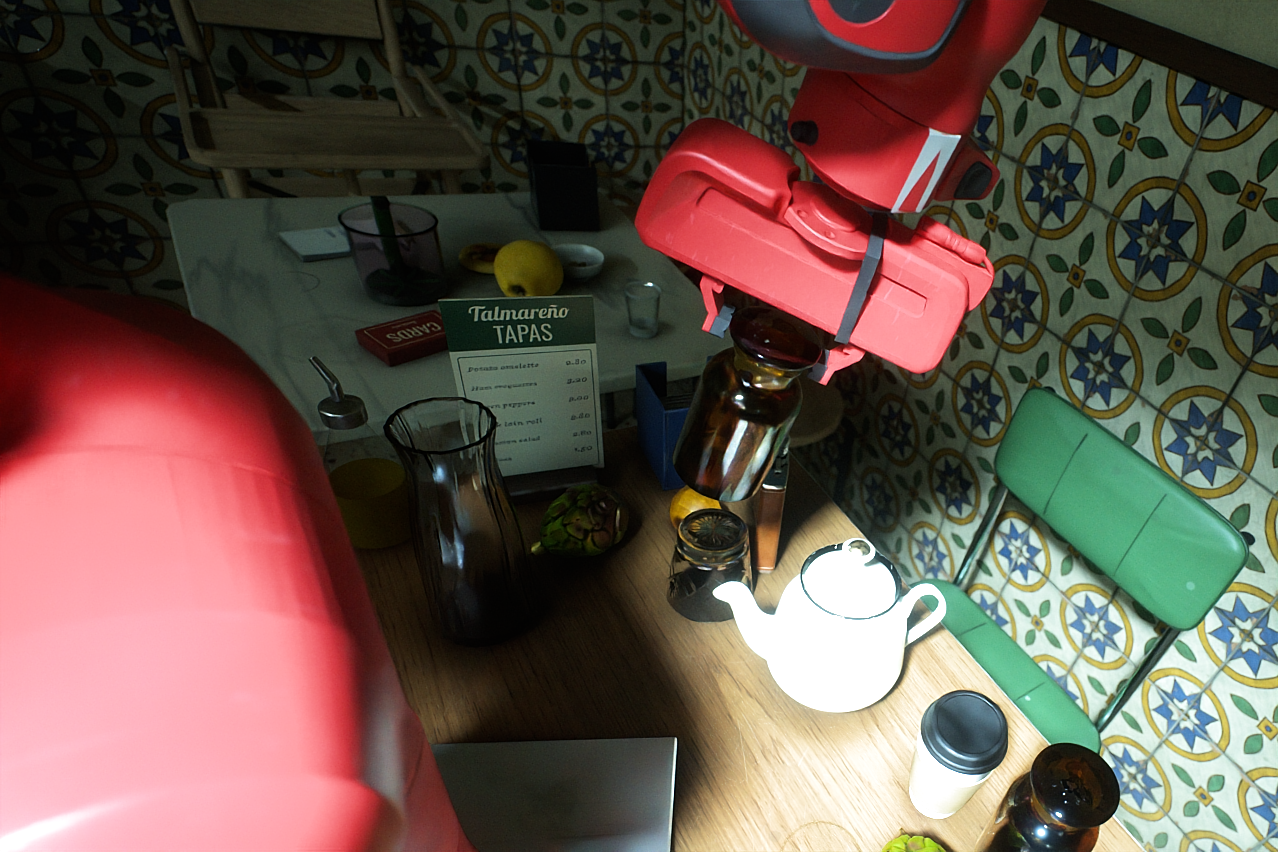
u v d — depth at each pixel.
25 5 1.257
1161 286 1.012
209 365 0.241
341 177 1.650
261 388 0.258
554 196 1.180
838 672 0.579
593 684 0.617
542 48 1.715
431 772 0.323
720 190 0.408
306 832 0.167
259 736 0.164
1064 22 1.008
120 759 0.148
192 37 1.337
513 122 1.773
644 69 1.866
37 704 0.148
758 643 0.593
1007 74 1.119
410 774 0.272
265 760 0.162
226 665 0.169
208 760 0.155
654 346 1.023
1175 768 1.222
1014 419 1.058
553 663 0.623
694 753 0.591
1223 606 1.068
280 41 1.465
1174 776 1.229
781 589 0.739
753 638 0.588
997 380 1.312
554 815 0.520
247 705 0.166
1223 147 0.897
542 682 0.608
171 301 1.617
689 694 0.629
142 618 0.165
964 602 1.197
